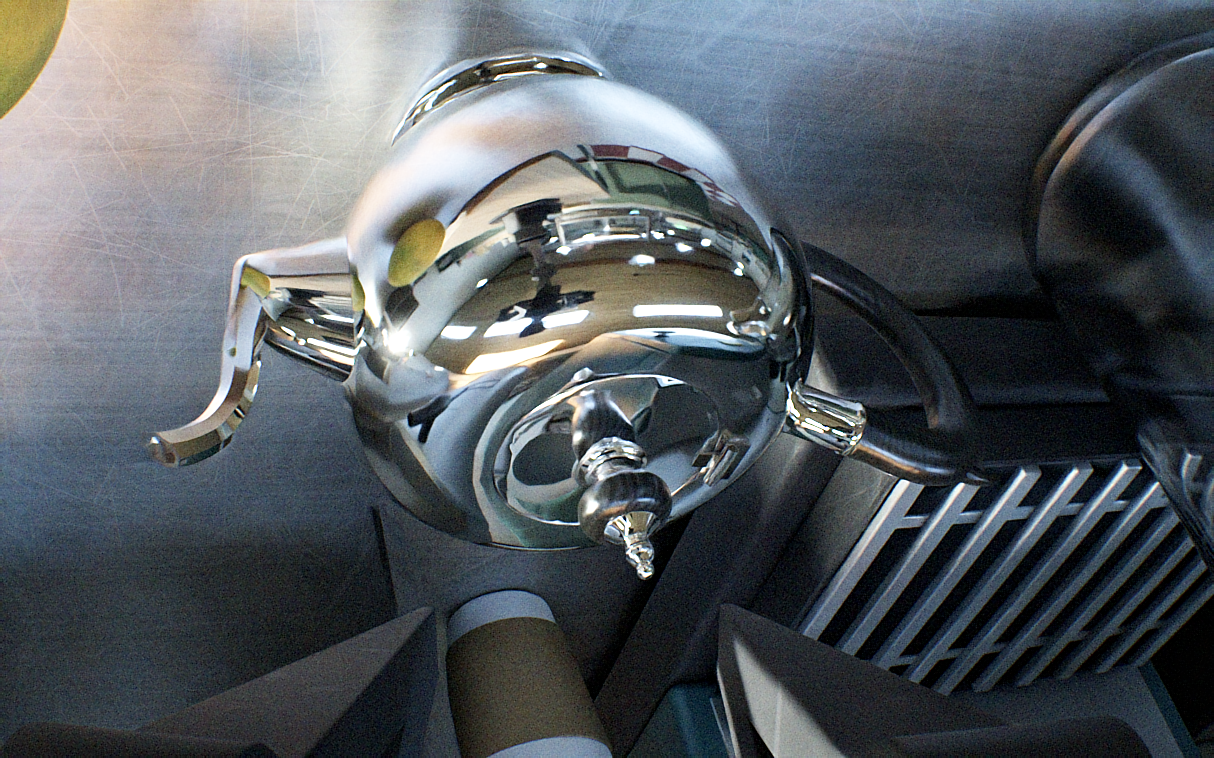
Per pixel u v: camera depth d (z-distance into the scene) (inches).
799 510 17.46
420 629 6.12
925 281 17.75
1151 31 15.29
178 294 14.59
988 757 3.69
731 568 18.30
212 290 14.68
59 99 12.33
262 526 18.09
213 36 12.30
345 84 13.12
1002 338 17.46
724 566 18.43
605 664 23.53
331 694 5.05
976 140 15.96
